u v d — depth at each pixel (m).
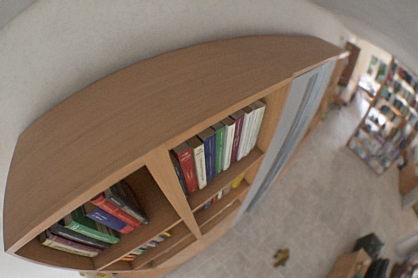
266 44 0.584
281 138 0.694
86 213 0.268
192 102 0.276
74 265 0.252
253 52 0.482
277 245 1.888
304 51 0.570
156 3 0.366
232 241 2.004
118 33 0.367
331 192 2.311
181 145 0.363
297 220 2.095
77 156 0.206
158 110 0.267
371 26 0.445
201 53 0.473
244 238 2.018
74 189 0.168
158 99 0.290
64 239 0.235
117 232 0.425
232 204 1.084
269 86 0.312
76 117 0.281
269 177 1.309
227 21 0.576
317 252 1.684
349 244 1.596
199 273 1.715
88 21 0.276
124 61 0.446
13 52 0.139
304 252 1.736
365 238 1.373
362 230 1.669
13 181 0.164
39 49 0.213
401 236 1.094
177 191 0.328
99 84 0.383
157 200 0.505
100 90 0.353
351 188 2.278
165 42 0.493
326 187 2.393
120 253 0.379
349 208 2.027
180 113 0.257
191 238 0.937
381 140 2.016
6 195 0.138
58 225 0.210
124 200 0.331
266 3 0.601
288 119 0.588
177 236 0.682
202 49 0.507
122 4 0.305
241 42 0.585
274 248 1.865
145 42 0.448
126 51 0.427
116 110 0.279
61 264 0.207
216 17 0.533
